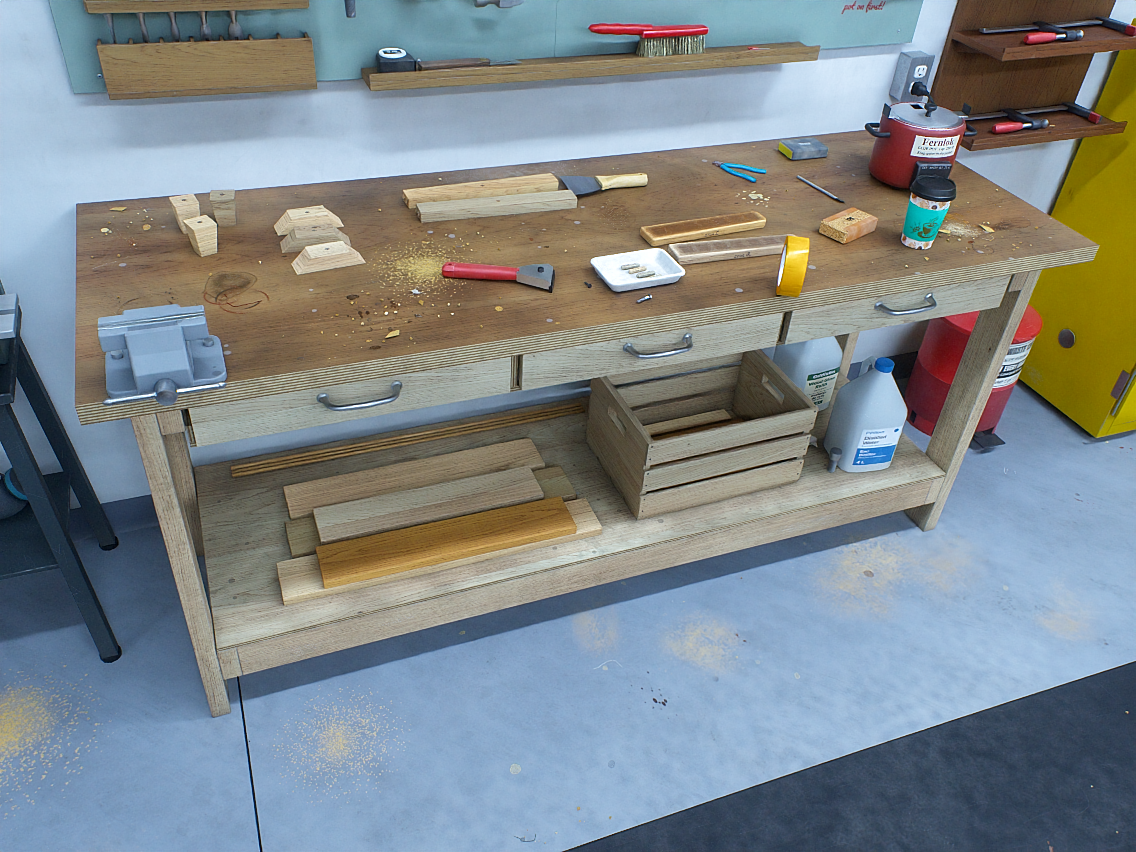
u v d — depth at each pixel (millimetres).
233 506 2240
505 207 2015
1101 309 2860
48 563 1993
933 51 2477
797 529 2404
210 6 1753
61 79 1805
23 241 1951
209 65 1806
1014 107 2660
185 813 1873
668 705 2130
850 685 2205
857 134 2511
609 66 2061
